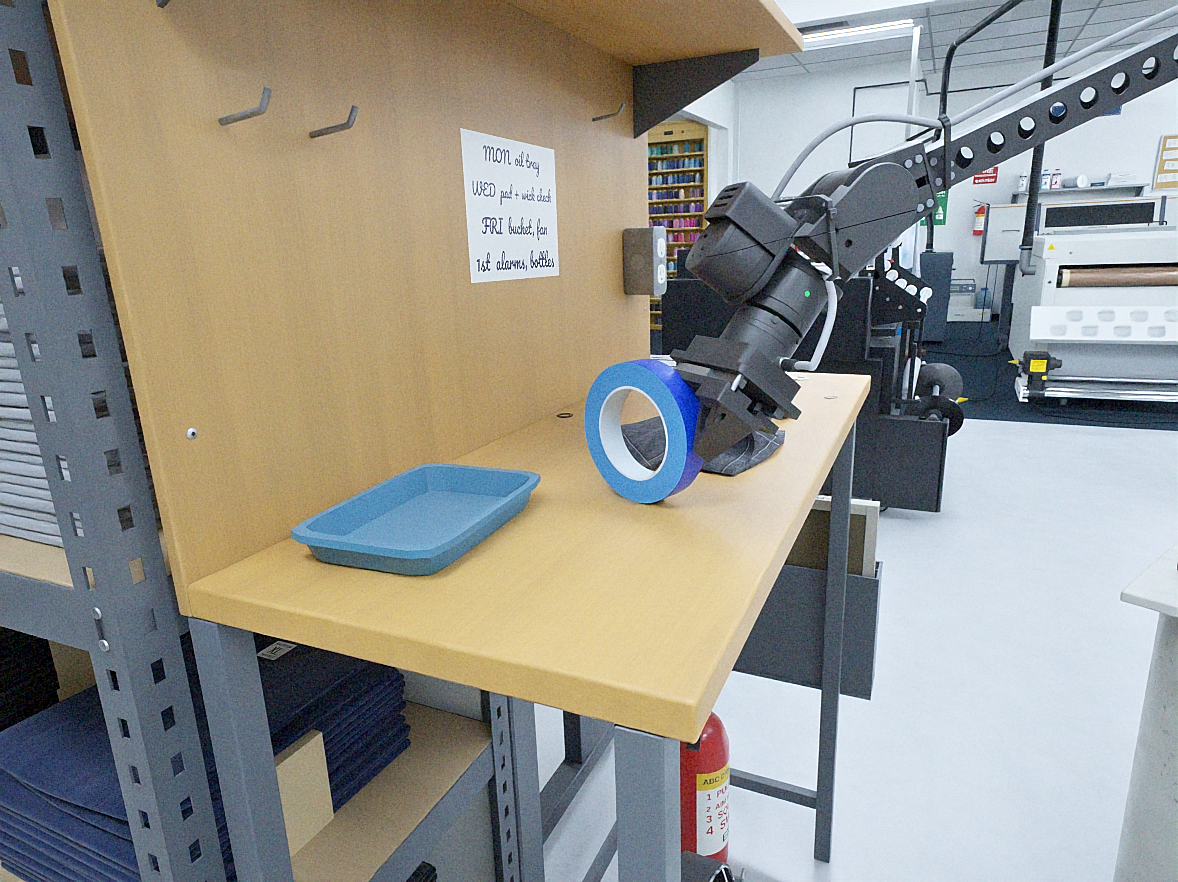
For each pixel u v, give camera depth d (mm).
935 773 1585
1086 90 8003
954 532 2809
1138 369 4359
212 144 500
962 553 2629
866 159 572
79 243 453
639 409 971
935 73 8511
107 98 438
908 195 554
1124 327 4204
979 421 4364
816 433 827
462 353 777
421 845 833
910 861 1371
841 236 553
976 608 2252
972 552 2634
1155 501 3053
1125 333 4187
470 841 1086
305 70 564
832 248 550
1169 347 4273
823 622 1285
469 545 539
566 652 407
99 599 494
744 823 1467
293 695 820
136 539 499
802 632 1307
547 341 943
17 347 458
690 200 8738
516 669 402
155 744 526
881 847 1403
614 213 1098
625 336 1176
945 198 8774
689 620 436
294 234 566
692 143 8596
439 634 431
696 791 1298
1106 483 3276
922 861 1371
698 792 1297
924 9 5987
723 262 559
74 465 466
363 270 636
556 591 478
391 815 840
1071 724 1728
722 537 553
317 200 584
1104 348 4399
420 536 565
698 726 367
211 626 507
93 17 428
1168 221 5949
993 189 8564
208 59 493
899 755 1641
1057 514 2950
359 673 896
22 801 731
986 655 2008
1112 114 7963
